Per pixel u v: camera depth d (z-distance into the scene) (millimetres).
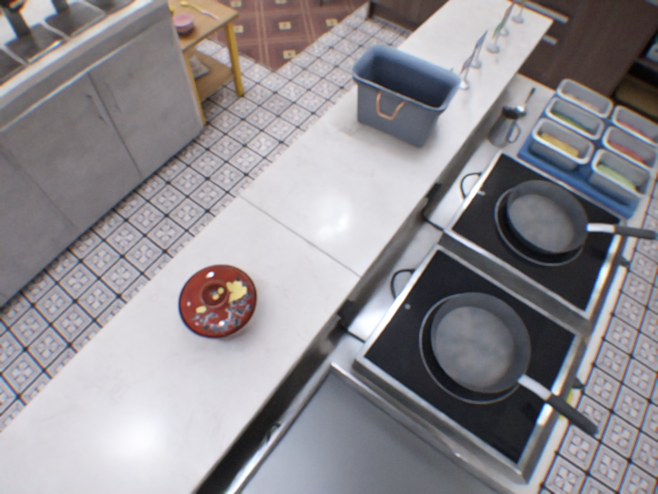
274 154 2363
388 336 833
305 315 715
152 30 1692
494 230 966
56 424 609
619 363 1801
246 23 3003
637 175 1096
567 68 2407
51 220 1785
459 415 758
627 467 1574
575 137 1144
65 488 564
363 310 964
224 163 2322
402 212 827
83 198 1878
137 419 620
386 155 901
